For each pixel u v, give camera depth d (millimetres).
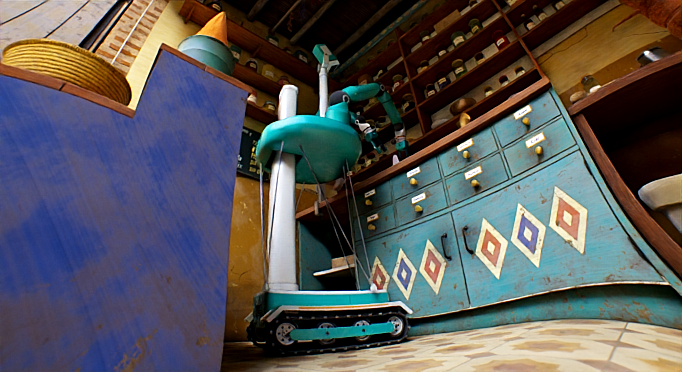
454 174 1323
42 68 478
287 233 1169
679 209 830
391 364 527
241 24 2428
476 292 1013
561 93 1569
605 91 967
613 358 419
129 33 1732
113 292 373
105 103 492
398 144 1875
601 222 806
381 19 2965
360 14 2901
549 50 1719
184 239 490
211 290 474
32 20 1337
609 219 794
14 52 494
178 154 569
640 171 1146
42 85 432
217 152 644
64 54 502
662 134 1141
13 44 501
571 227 864
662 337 583
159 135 555
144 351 367
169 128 580
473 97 2046
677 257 720
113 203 427
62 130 421
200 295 455
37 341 325
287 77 2566
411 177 1496
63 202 382
